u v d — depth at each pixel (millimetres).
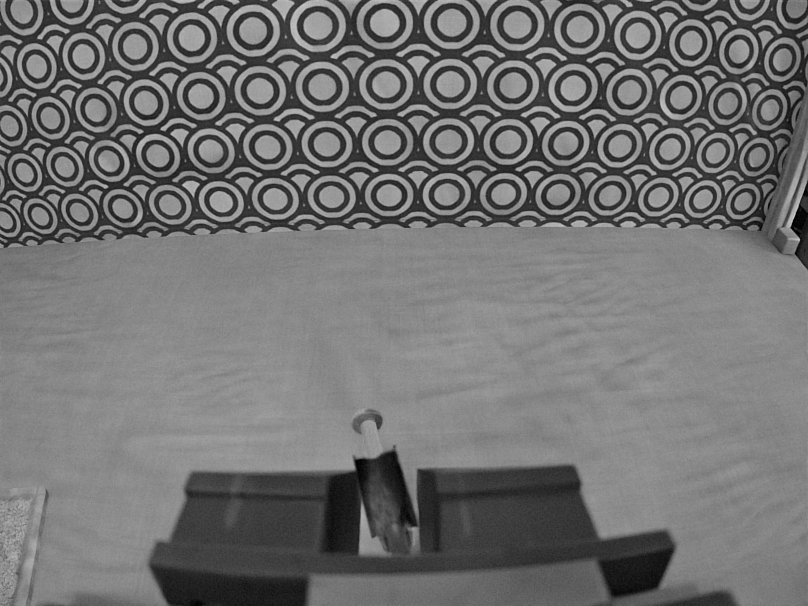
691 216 455
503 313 377
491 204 447
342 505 114
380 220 454
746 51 355
